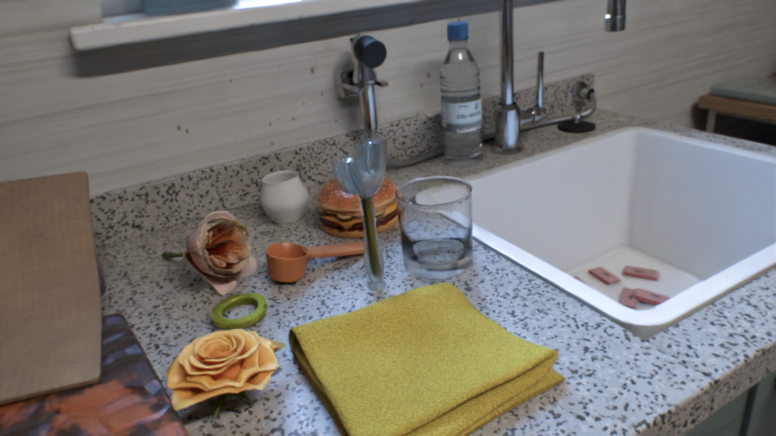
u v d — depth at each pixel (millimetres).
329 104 879
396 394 430
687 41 1273
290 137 863
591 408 422
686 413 427
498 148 955
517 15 1008
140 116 746
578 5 1074
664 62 1256
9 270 521
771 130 1493
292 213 760
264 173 844
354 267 647
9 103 669
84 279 532
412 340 495
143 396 422
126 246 753
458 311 528
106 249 750
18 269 524
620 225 1062
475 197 855
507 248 647
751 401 613
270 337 538
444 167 919
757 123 1447
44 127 695
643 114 1278
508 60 895
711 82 1370
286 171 787
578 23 1089
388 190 719
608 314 520
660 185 982
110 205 748
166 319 583
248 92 809
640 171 1011
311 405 451
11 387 424
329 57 854
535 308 543
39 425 397
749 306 516
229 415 449
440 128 982
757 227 853
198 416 451
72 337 478
